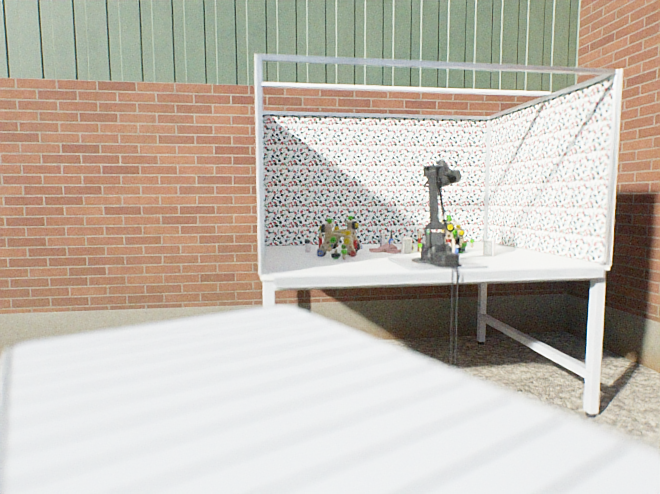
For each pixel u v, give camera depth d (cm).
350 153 306.0
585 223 225.9
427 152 313.8
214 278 317.4
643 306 284.6
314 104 315.5
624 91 296.4
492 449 55.3
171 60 299.6
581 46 335.4
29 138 292.1
